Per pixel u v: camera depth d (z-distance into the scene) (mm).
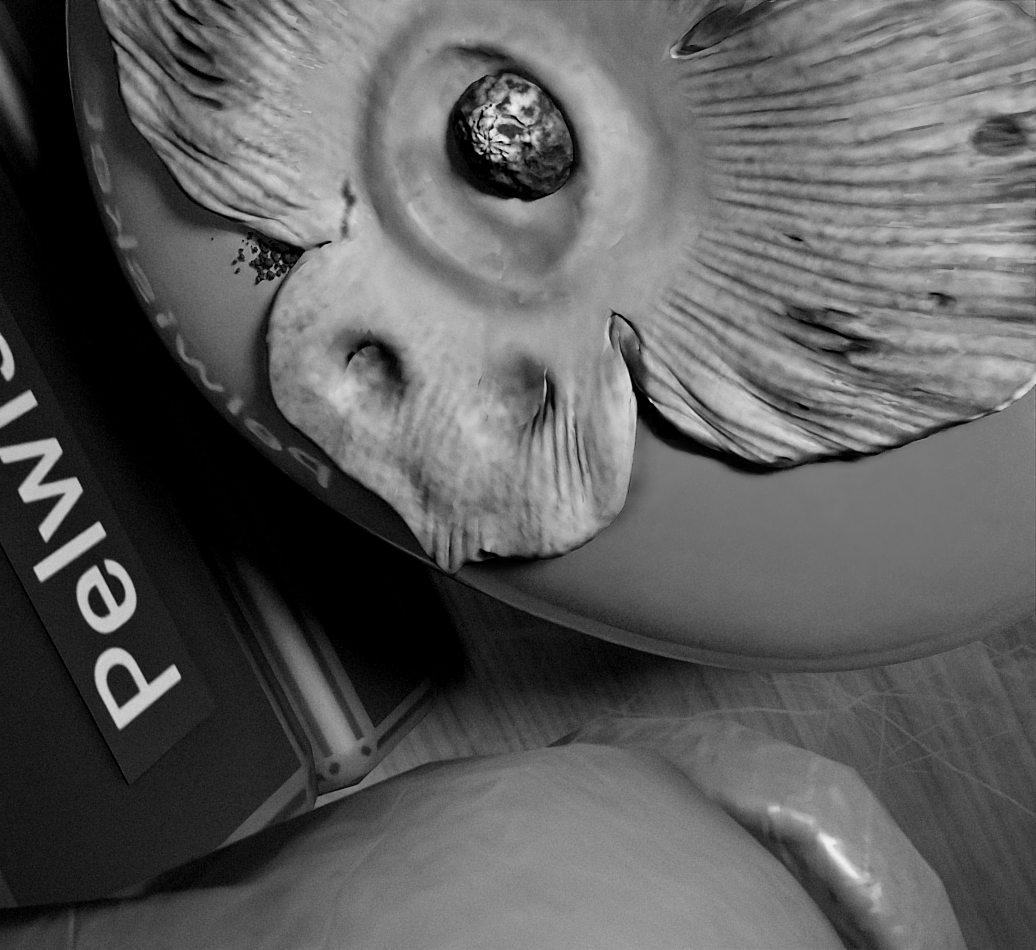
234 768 187
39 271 186
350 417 146
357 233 143
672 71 133
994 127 127
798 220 131
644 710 213
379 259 143
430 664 212
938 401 133
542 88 136
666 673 211
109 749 177
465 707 221
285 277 145
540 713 218
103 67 151
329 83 140
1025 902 205
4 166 188
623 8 132
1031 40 125
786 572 144
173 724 183
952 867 207
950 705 201
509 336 142
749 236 133
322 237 143
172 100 143
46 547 177
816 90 127
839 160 128
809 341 132
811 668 155
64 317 187
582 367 140
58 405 183
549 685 216
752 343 134
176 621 187
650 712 213
